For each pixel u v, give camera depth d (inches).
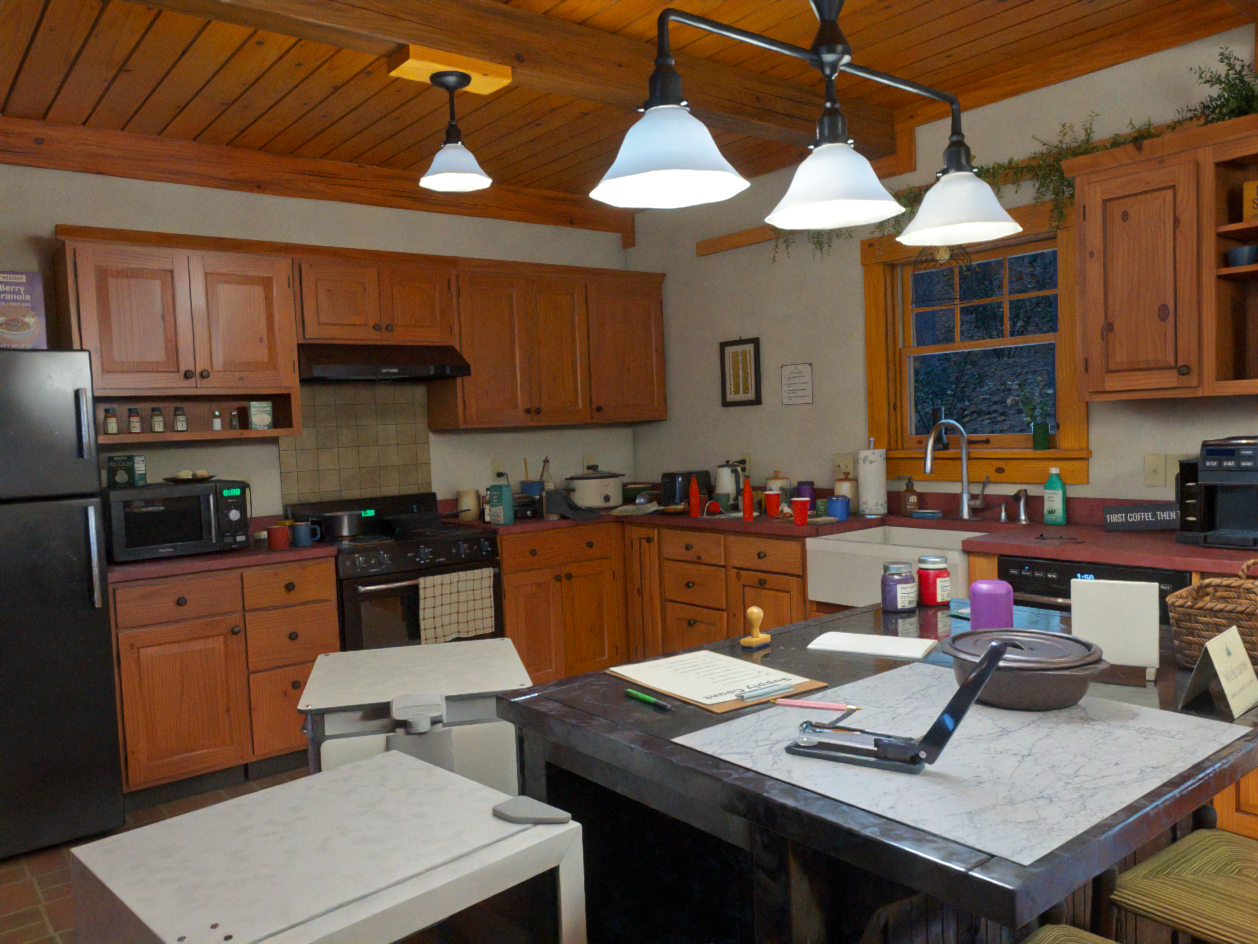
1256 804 105.84
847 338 174.85
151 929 40.33
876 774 46.10
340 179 180.17
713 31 55.11
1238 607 58.82
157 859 46.99
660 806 52.04
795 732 52.70
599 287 201.75
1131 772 45.00
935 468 161.49
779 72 143.24
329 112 152.47
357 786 55.57
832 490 178.92
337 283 167.00
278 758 154.66
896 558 139.09
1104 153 124.28
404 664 81.00
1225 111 117.95
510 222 203.67
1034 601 122.10
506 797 52.99
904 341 169.97
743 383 195.47
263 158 171.28
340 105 149.44
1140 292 122.45
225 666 146.00
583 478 197.84
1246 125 111.98
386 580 160.07
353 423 182.70
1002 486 153.07
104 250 144.40
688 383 208.98
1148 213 121.05
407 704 68.03
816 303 179.89
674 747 51.24
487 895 44.98
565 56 121.21
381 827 49.68
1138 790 42.89
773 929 45.94
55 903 114.02
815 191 59.04
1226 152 114.48
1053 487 142.24
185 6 96.62
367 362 165.67
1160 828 41.99
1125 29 132.36
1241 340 123.89
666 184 56.46
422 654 84.34
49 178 151.43
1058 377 147.18
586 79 123.25
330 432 179.95
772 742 51.24
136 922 41.65
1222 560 106.14
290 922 40.37
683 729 54.18
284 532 152.49
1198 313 117.84
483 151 177.59
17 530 123.61
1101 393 127.90
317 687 74.82
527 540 178.77
